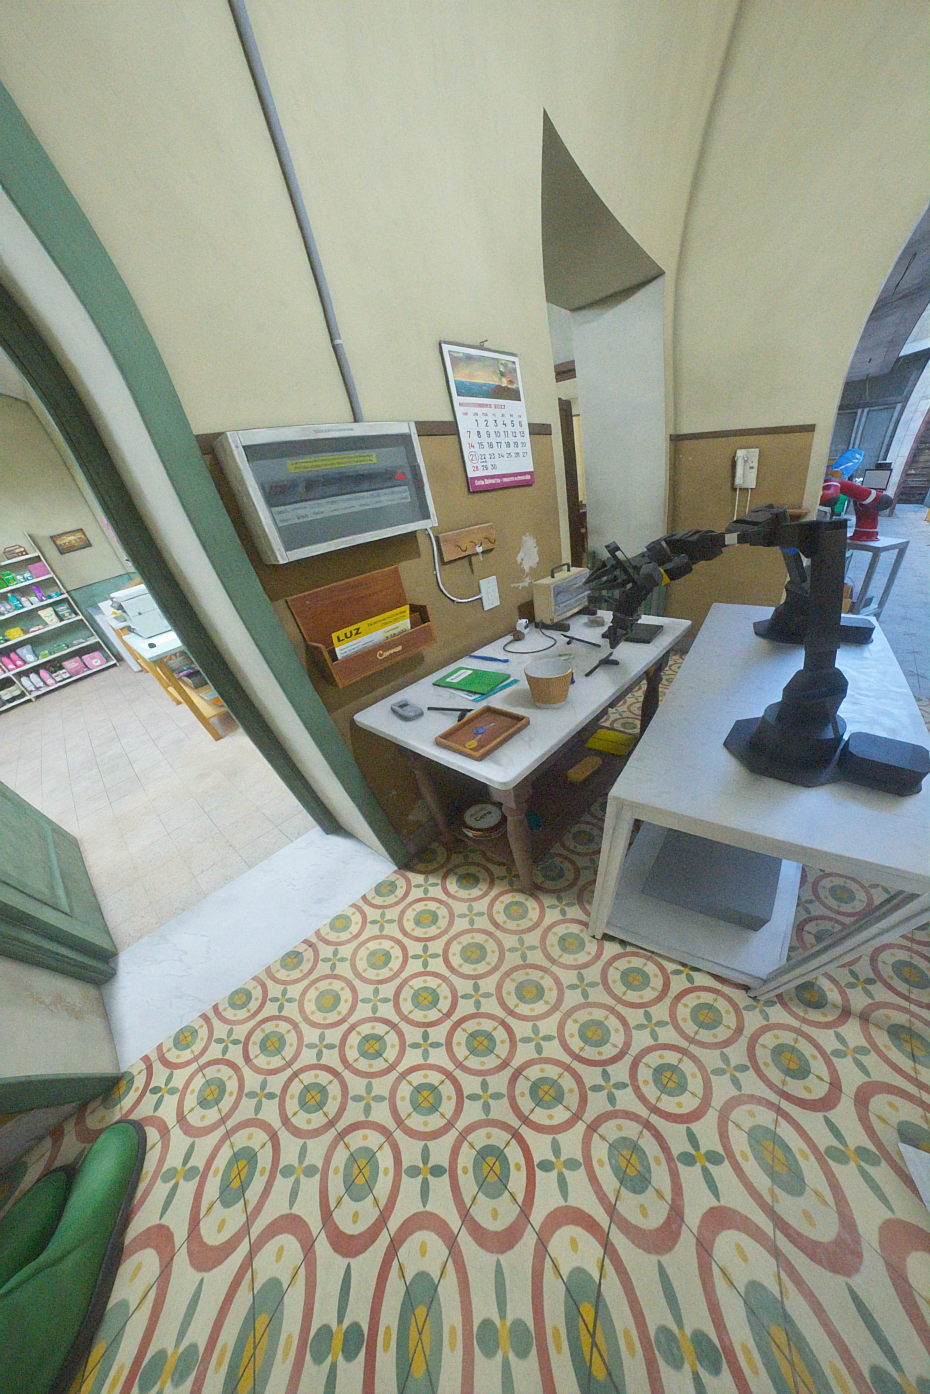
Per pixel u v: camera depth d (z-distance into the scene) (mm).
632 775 641
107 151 393
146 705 3155
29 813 1469
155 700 3221
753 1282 516
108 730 2835
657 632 1165
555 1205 579
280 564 758
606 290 1362
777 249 1155
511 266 804
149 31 402
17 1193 692
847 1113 620
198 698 2640
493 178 695
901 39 963
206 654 1032
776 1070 690
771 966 796
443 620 1135
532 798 1389
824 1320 500
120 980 1073
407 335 719
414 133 580
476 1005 950
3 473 3134
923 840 425
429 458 897
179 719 2802
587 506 2225
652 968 965
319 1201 616
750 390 1461
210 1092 784
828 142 1040
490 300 808
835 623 494
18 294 512
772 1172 578
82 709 3349
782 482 1638
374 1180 630
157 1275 592
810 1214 548
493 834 1249
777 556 1869
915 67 963
